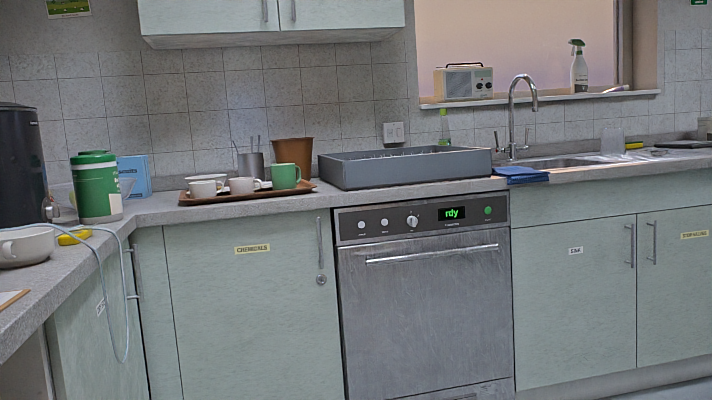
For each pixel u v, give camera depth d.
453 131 2.372
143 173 1.912
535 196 1.842
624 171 1.880
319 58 2.203
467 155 1.778
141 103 2.070
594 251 1.921
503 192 1.794
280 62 2.170
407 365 1.789
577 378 1.969
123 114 2.060
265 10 1.787
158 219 1.547
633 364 2.018
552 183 1.822
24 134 1.230
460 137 2.383
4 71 1.953
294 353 1.714
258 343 1.683
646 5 2.595
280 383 1.715
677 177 1.964
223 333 1.655
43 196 1.293
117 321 1.313
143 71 2.058
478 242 1.795
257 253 1.649
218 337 1.653
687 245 2.010
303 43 2.156
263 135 2.188
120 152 2.074
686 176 1.973
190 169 2.140
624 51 2.699
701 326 2.070
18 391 0.871
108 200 1.404
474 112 2.384
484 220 1.787
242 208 1.597
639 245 1.962
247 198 1.671
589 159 2.167
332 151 2.261
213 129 2.142
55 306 0.825
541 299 1.895
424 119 2.335
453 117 2.364
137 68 2.052
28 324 0.718
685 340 2.060
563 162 2.314
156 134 2.096
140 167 1.906
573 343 1.947
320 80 2.214
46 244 0.983
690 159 1.937
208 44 2.017
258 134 2.184
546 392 2.021
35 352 0.870
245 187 1.681
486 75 2.406
